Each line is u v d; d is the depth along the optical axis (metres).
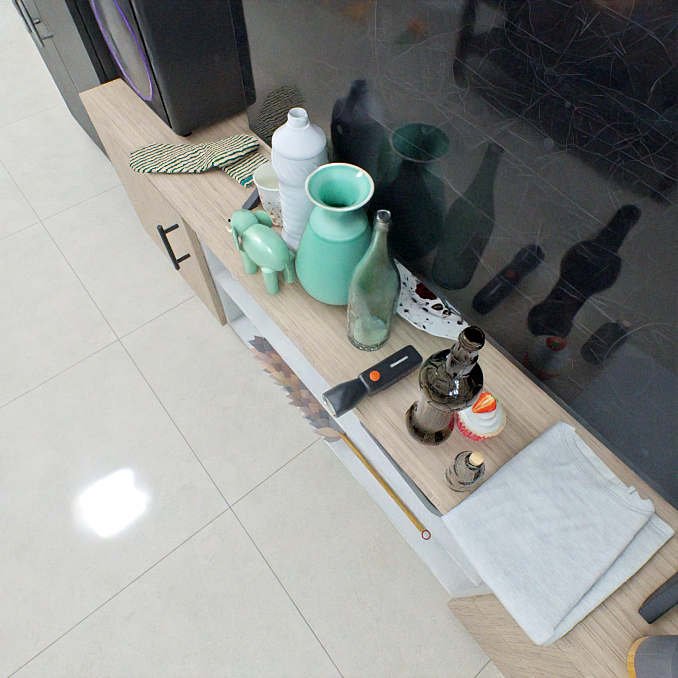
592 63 0.365
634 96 0.355
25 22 1.270
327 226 0.656
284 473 1.160
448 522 0.602
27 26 1.279
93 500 1.121
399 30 0.498
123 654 0.965
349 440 1.070
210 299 1.199
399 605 1.016
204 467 1.165
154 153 0.972
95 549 1.066
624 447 0.574
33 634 0.981
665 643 0.490
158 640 0.978
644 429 0.532
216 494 1.132
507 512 0.611
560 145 0.424
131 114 1.051
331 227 0.655
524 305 0.577
